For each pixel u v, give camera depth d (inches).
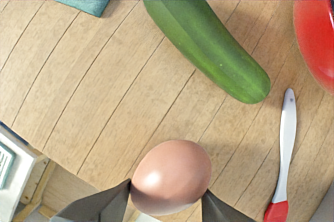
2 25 5.60
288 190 8.33
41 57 6.04
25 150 19.83
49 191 37.01
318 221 8.36
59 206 37.60
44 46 6.03
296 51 7.85
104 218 3.61
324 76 6.07
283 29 7.65
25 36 5.85
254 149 7.75
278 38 7.63
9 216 19.29
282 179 7.83
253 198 7.96
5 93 5.85
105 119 6.63
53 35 6.06
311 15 5.34
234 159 7.61
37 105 6.14
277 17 7.56
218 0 7.03
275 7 7.52
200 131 7.26
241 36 7.30
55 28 6.05
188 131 7.18
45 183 33.95
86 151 6.58
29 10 5.78
